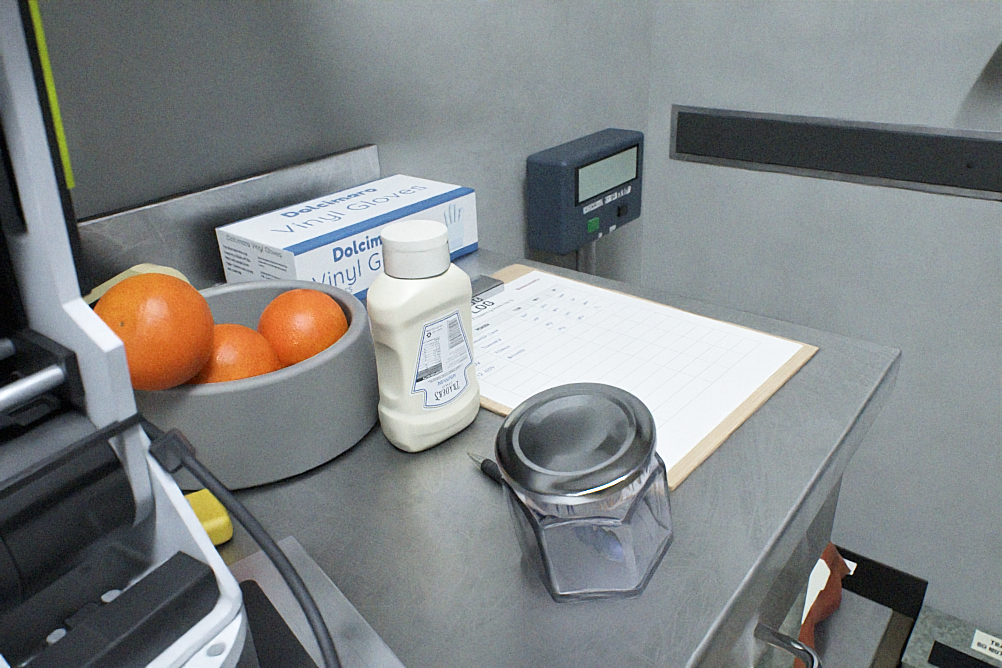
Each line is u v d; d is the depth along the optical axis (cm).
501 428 37.7
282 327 51.4
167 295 42.3
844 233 130.6
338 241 69.8
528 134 116.9
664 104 142.2
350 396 50.4
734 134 135.3
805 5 121.2
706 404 53.7
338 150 88.9
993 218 116.0
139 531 27.2
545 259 129.4
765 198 136.9
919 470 137.9
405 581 40.2
